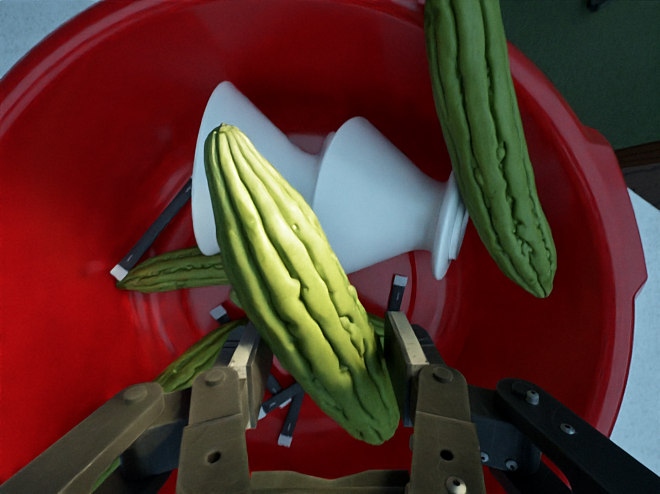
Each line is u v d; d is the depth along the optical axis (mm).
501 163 163
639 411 344
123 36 174
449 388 88
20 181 195
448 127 166
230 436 68
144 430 82
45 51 167
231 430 69
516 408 81
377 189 208
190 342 322
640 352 339
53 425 224
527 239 177
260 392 113
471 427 69
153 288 278
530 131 190
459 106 157
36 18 297
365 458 302
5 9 295
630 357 191
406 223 214
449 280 323
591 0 1102
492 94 151
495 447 86
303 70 239
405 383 101
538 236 177
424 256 322
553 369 222
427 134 264
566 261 210
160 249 314
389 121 279
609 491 62
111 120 217
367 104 268
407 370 100
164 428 84
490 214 179
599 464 67
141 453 84
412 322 327
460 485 57
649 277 333
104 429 76
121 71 193
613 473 65
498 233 180
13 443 202
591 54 1141
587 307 201
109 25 169
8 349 210
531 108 181
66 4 296
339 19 187
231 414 80
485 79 148
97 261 274
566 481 197
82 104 194
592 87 1150
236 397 85
